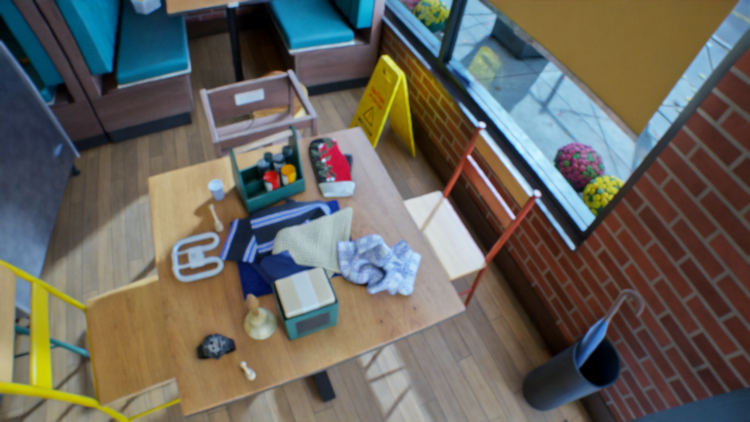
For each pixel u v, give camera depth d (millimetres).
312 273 875
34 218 1511
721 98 845
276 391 1514
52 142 1704
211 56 2816
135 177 2035
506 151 1759
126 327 1127
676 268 1092
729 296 945
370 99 2125
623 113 1074
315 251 1047
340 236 1117
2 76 1385
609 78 1081
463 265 1472
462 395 1615
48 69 1648
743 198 858
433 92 2156
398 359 1677
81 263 1675
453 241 1531
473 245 1534
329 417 1486
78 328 1493
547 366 1493
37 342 848
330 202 1189
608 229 1319
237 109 1608
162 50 2031
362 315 994
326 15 2473
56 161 1730
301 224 1094
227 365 862
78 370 1392
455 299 1059
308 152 1305
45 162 1633
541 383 1498
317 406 1505
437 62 2100
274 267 1004
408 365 1667
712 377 1034
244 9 2966
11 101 1423
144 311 1172
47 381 830
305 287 852
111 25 2002
